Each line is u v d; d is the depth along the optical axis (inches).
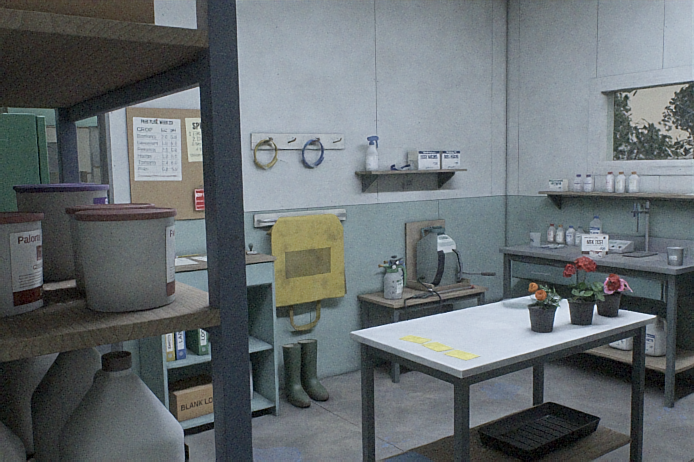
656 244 176.08
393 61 186.80
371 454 106.16
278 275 165.94
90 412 34.76
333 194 178.26
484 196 213.16
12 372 48.21
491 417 150.78
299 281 169.61
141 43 30.82
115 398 34.91
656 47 172.64
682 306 172.35
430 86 195.66
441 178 199.04
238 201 33.75
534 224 210.04
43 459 39.49
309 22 169.79
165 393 137.78
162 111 148.68
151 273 33.82
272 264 150.41
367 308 185.11
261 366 158.59
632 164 180.29
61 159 61.66
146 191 147.94
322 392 163.11
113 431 34.06
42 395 40.27
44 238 43.33
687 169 168.18
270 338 153.54
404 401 162.10
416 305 178.28
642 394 112.91
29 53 32.81
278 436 142.67
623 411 152.71
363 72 180.99
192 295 37.45
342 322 183.31
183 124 151.77
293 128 169.42
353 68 178.94
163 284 34.53
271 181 166.85
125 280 33.22
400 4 186.71
